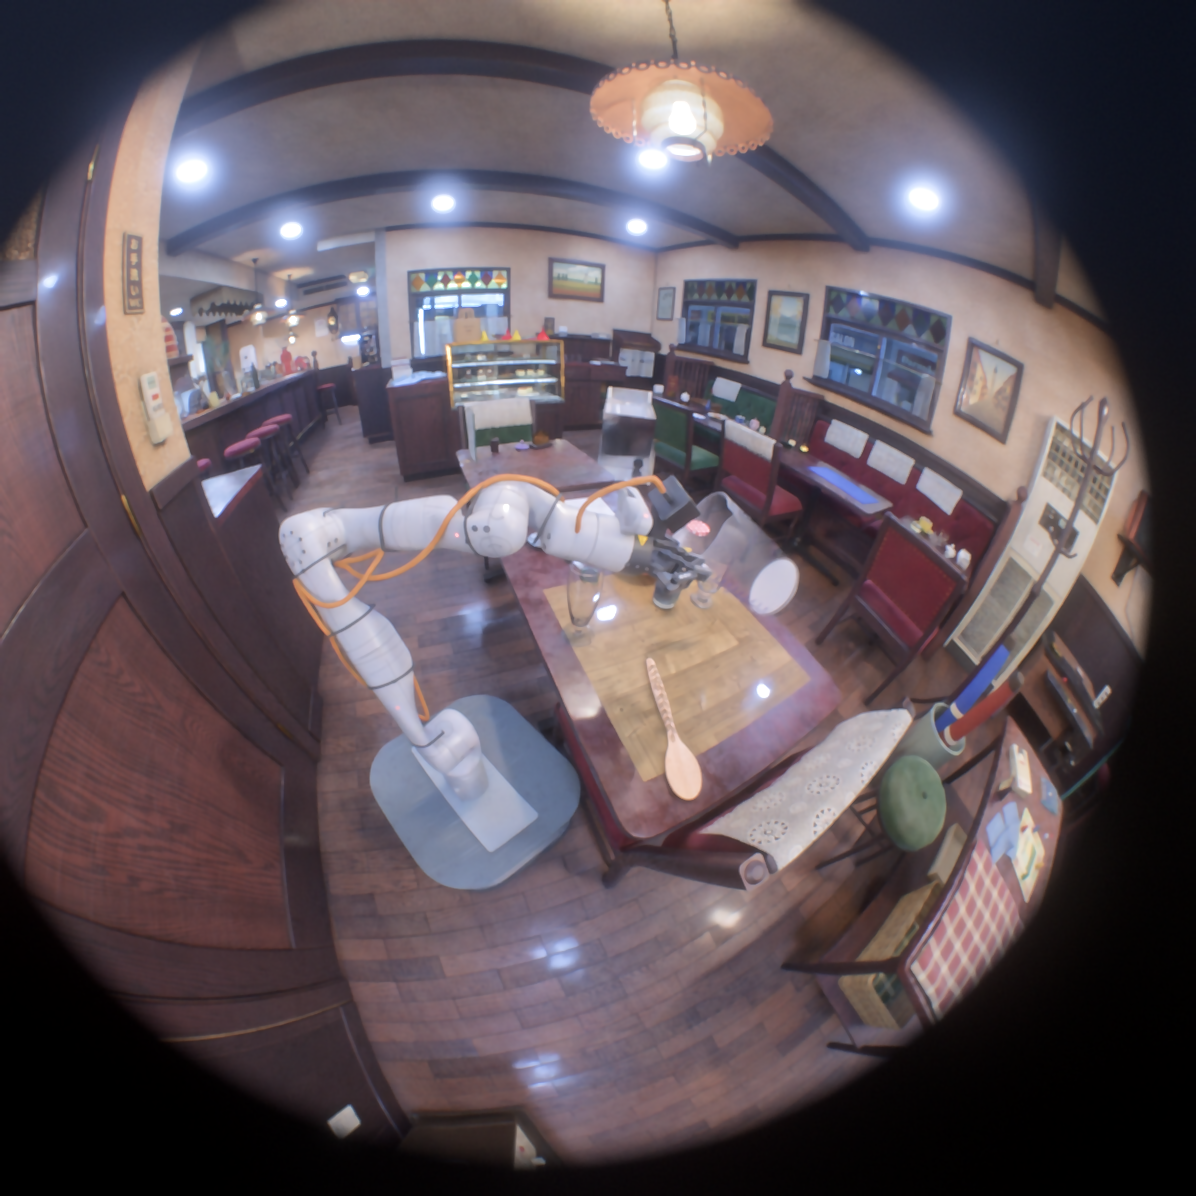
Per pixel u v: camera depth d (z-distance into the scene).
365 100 0.504
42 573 0.134
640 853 0.465
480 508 0.403
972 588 0.876
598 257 3.329
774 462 1.609
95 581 0.252
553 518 0.426
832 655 1.348
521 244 3.020
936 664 1.133
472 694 1.282
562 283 3.432
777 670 0.620
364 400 3.558
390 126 0.783
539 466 1.494
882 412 1.674
